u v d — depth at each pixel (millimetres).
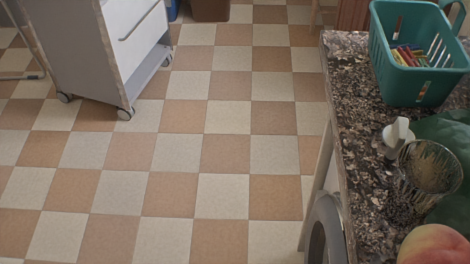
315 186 1050
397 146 465
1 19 2261
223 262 1348
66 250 1378
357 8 1576
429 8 615
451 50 559
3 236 1411
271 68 1989
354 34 694
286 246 1381
